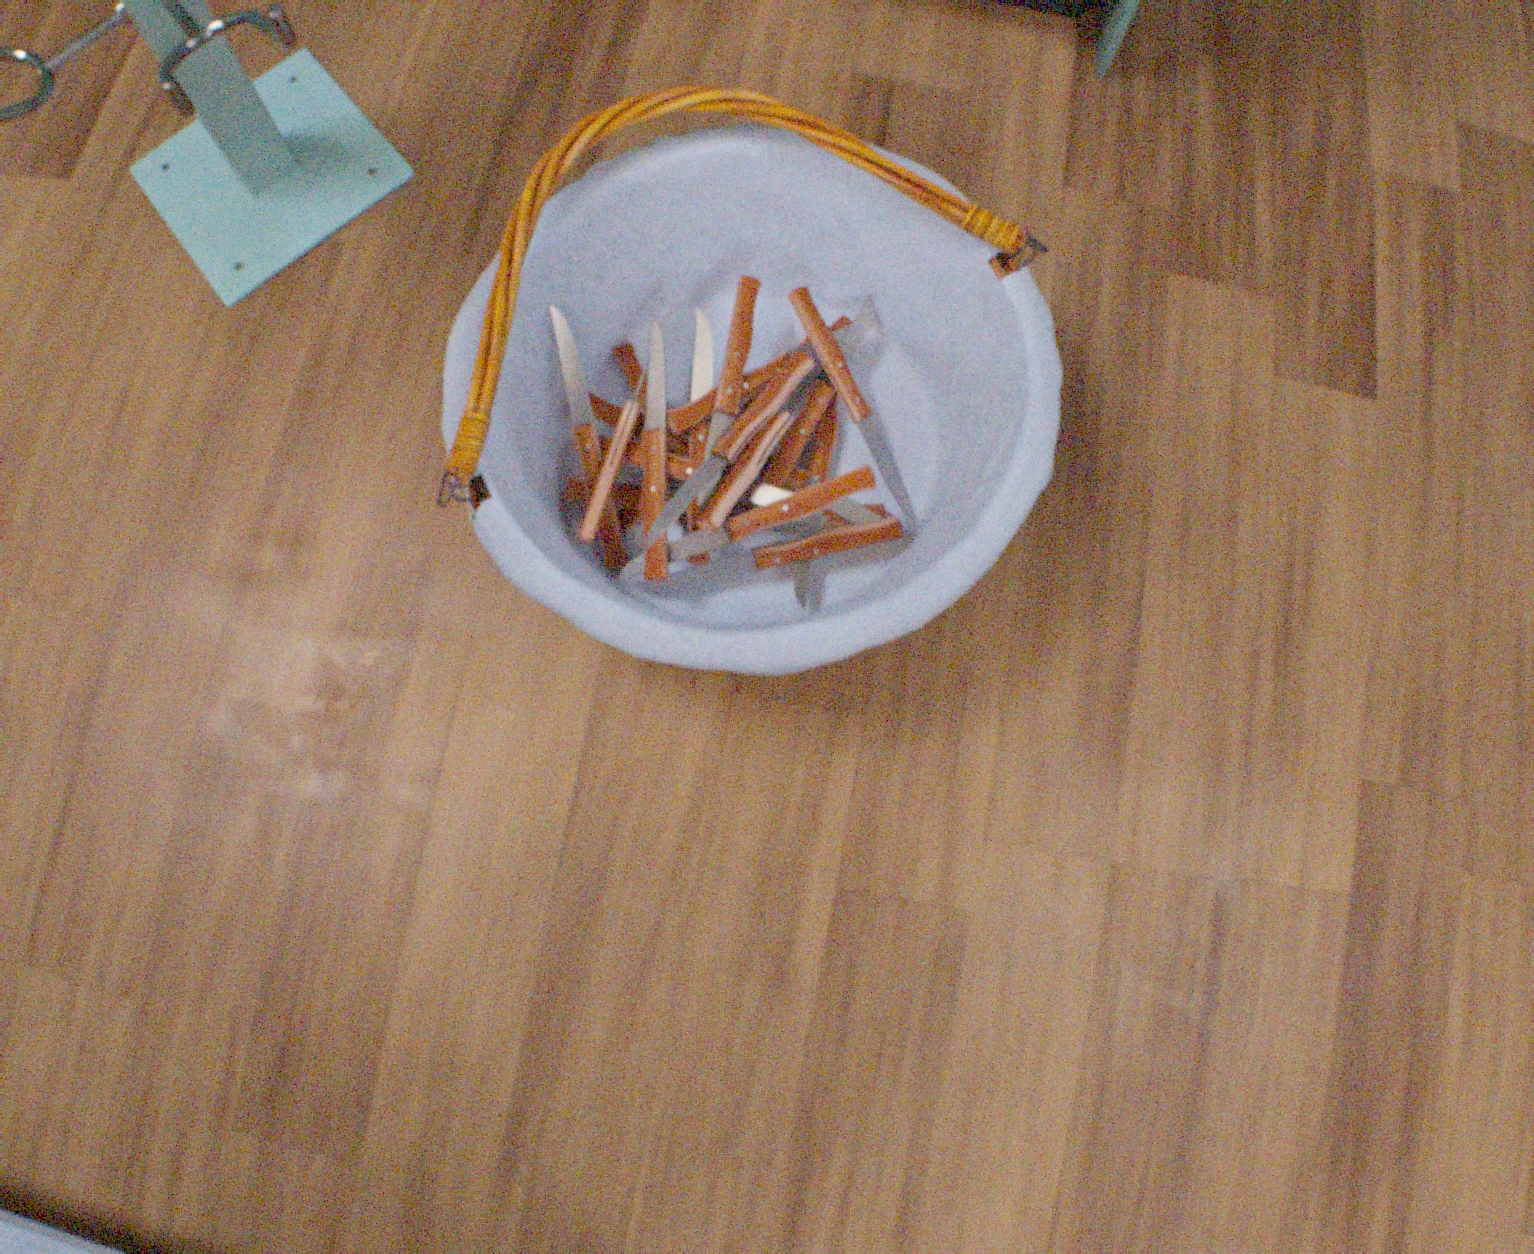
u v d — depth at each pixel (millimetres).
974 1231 728
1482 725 815
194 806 785
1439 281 905
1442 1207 730
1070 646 823
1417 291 901
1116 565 838
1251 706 815
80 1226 713
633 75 932
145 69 934
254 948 763
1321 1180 736
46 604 817
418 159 910
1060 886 784
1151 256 900
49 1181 719
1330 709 816
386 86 928
